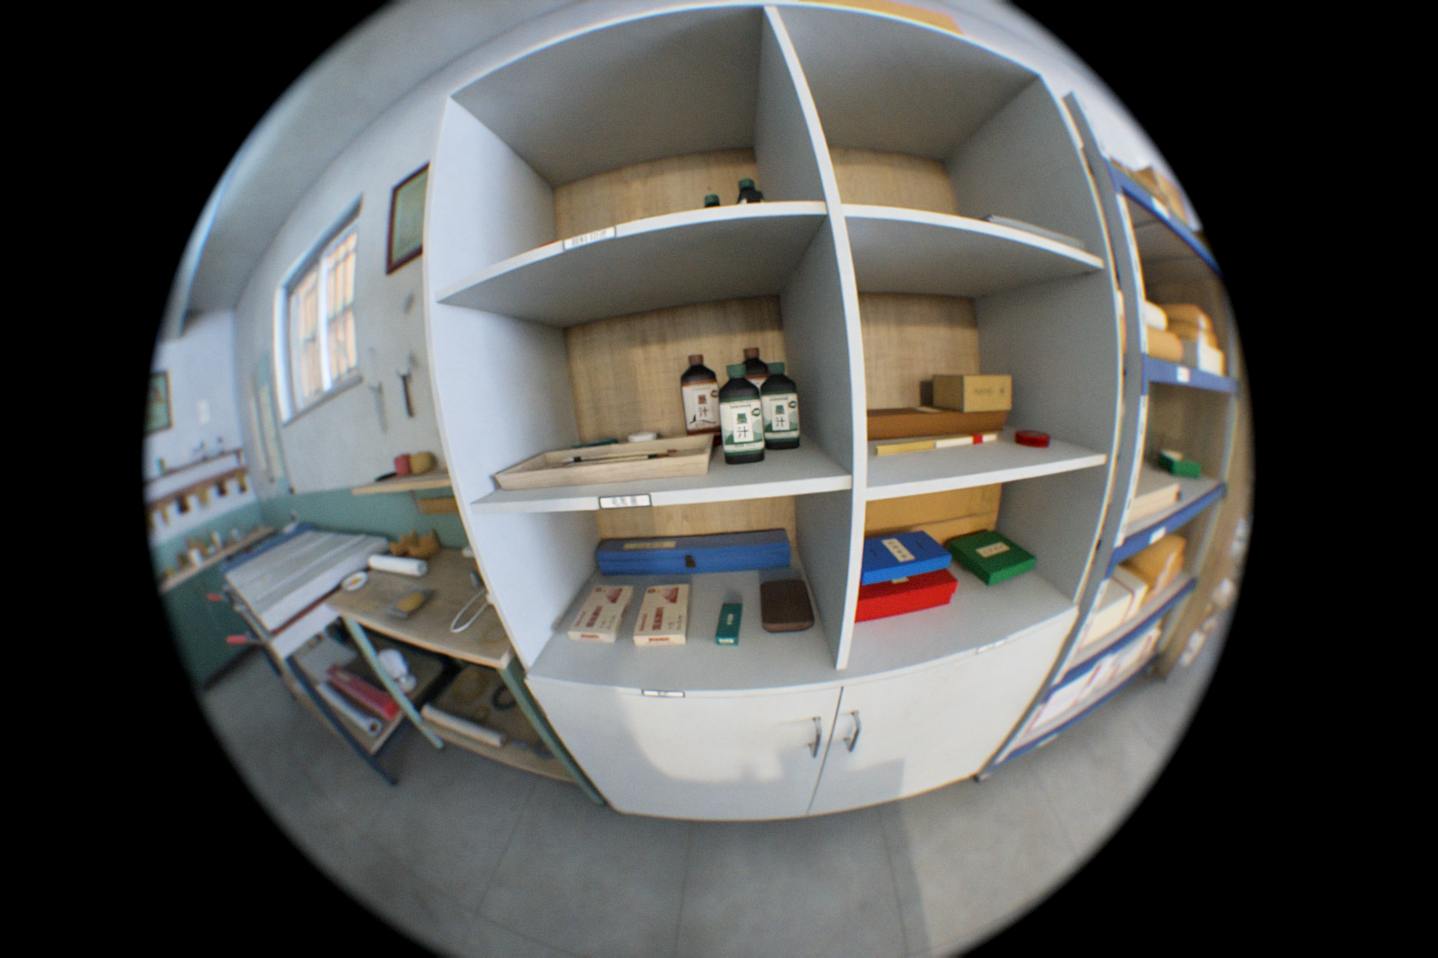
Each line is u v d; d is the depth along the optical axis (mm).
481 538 478
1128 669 470
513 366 600
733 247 424
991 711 466
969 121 370
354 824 345
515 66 262
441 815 568
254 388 1027
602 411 857
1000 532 683
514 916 293
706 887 471
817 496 597
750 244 416
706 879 497
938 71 259
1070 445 416
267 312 885
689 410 711
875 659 471
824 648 525
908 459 489
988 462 414
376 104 500
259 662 819
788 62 243
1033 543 550
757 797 588
